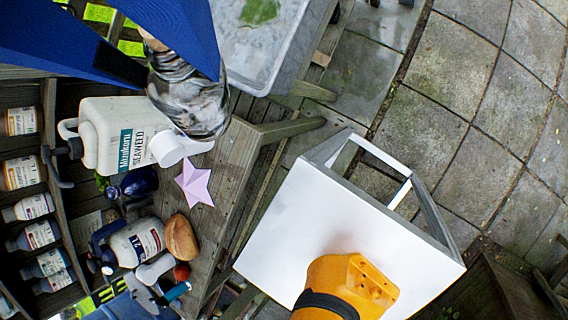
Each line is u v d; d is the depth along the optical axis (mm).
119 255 500
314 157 498
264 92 446
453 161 1013
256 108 1055
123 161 404
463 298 885
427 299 367
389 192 1186
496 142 892
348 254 425
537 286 760
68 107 504
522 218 841
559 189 696
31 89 357
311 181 431
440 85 981
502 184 896
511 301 573
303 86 653
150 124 437
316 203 434
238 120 481
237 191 512
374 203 415
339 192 412
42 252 514
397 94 1085
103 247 480
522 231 842
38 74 274
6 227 349
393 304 391
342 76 1181
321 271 405
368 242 405
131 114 415
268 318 1765
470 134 952
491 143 903
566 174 662
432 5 904
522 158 820
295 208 455
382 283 395
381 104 1127
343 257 423
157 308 991
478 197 970
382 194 1204
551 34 584
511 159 856
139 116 424
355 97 1174
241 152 488
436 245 372
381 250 396
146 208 702
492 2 736
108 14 2028
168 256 676
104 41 59
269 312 1739
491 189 930
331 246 437
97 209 773
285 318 1679
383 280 394
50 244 553
